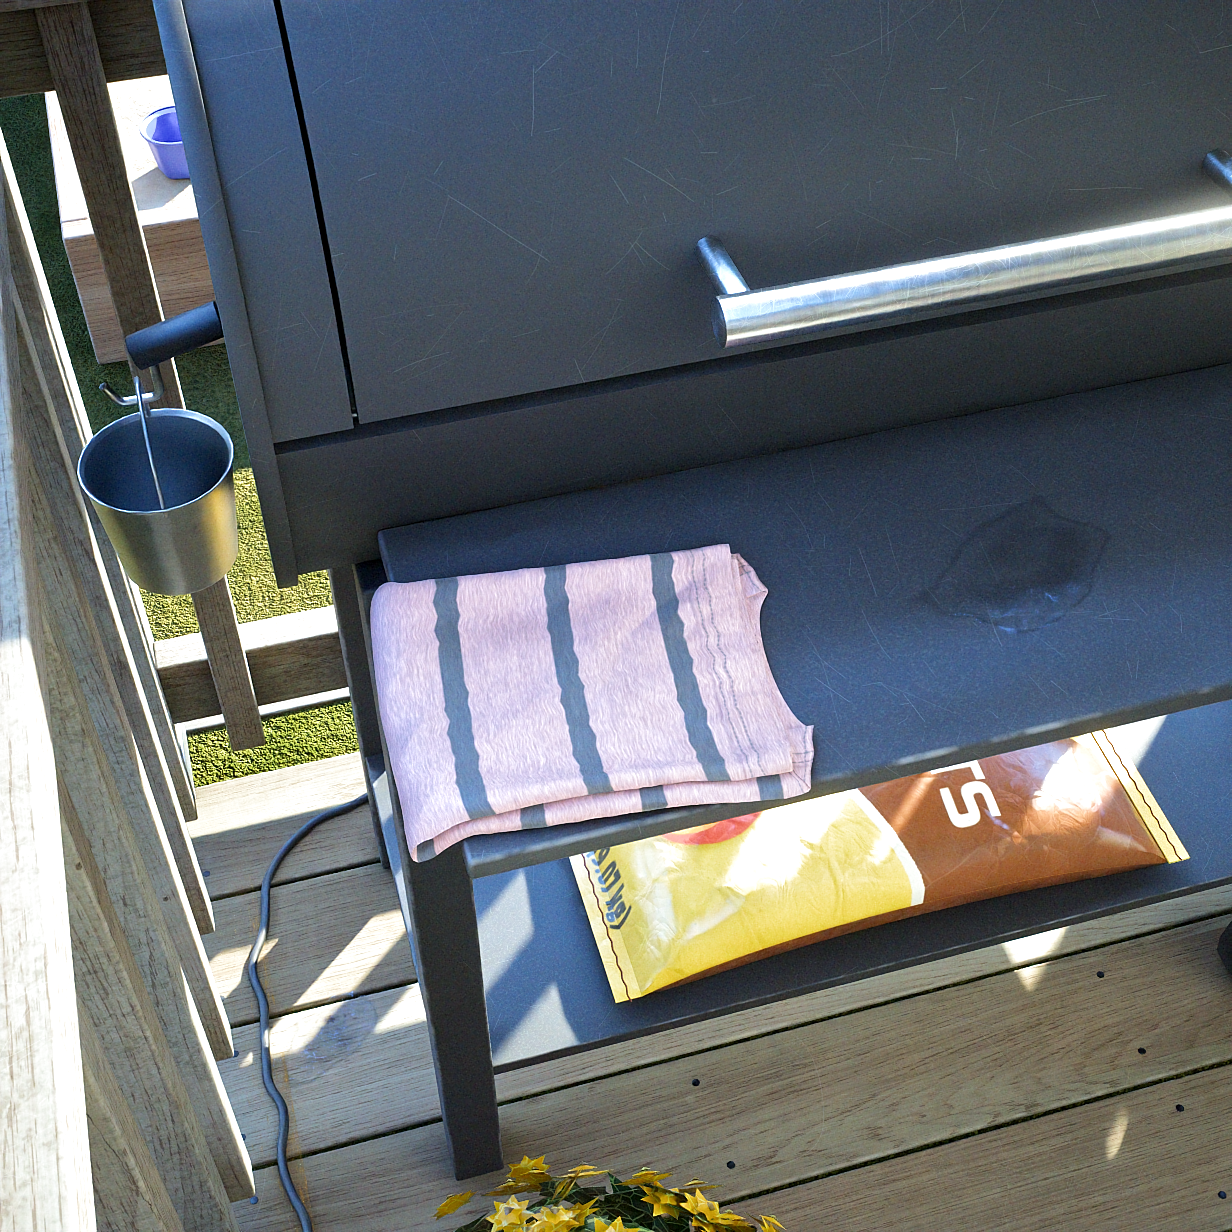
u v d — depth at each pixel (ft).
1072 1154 5.080
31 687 2.337
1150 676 2.797
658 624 2.828
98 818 3.415
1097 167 2.847
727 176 2.699
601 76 2.615
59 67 3.904
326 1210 4.959
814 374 2.962
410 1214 4.952
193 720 6.146
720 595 2.873
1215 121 2.872
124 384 7.355
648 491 3.078
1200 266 3.023
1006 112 2.777
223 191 2.521
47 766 2.306
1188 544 2.996
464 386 2.760
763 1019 5.369
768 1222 4.940
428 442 2.826
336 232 2.580
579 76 2.608
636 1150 5.083
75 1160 1.907
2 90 4.025
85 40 3.876
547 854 2.591
